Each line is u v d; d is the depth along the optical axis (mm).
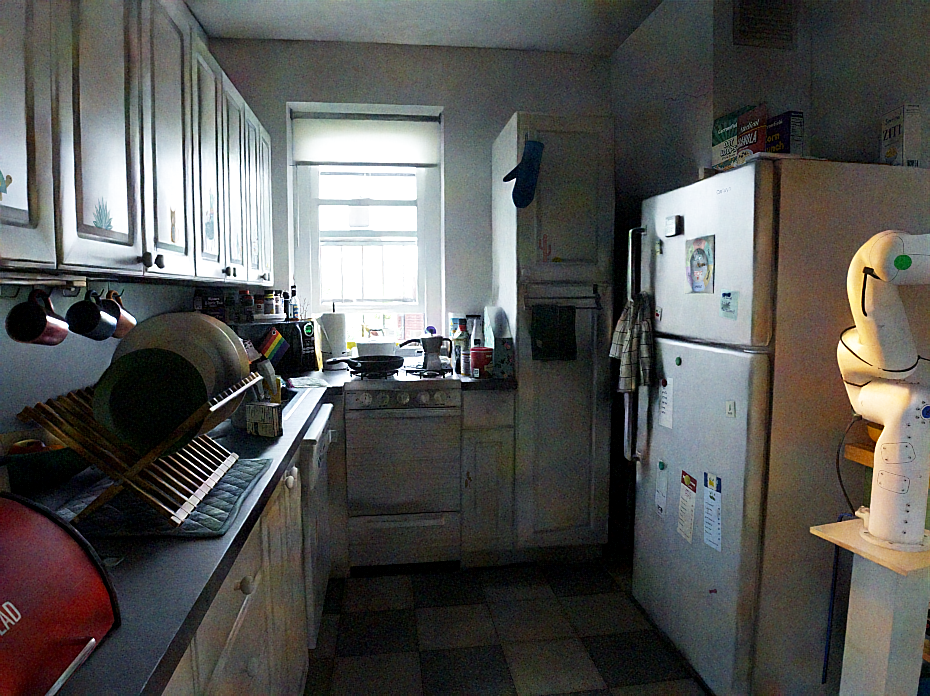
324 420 2103
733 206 1588
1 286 1293
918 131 1578
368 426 2566
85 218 1078
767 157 1479
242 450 1457
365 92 3058
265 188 2796
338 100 3043
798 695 1638
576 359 2704
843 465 1588
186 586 767
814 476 1578
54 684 477
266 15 2706
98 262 1130
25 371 1384
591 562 2839
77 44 1038
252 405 1606
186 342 1213
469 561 2792
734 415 1597
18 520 605
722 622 1657
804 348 1540
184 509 985
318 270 3281
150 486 971
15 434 1246
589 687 1912
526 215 2614
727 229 1620
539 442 2714
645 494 2172
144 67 1346
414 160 3255
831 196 1513
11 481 1082
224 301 2665
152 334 1191
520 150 2586
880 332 1049
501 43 3061
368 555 2616
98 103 1123
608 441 2760
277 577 1380
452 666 2033
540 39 3010
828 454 1578
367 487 2589
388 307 3328
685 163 2439
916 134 1579
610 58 3213
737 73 2217
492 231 3193
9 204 845
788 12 2214
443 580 2668
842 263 1534
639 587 2226
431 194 3318
